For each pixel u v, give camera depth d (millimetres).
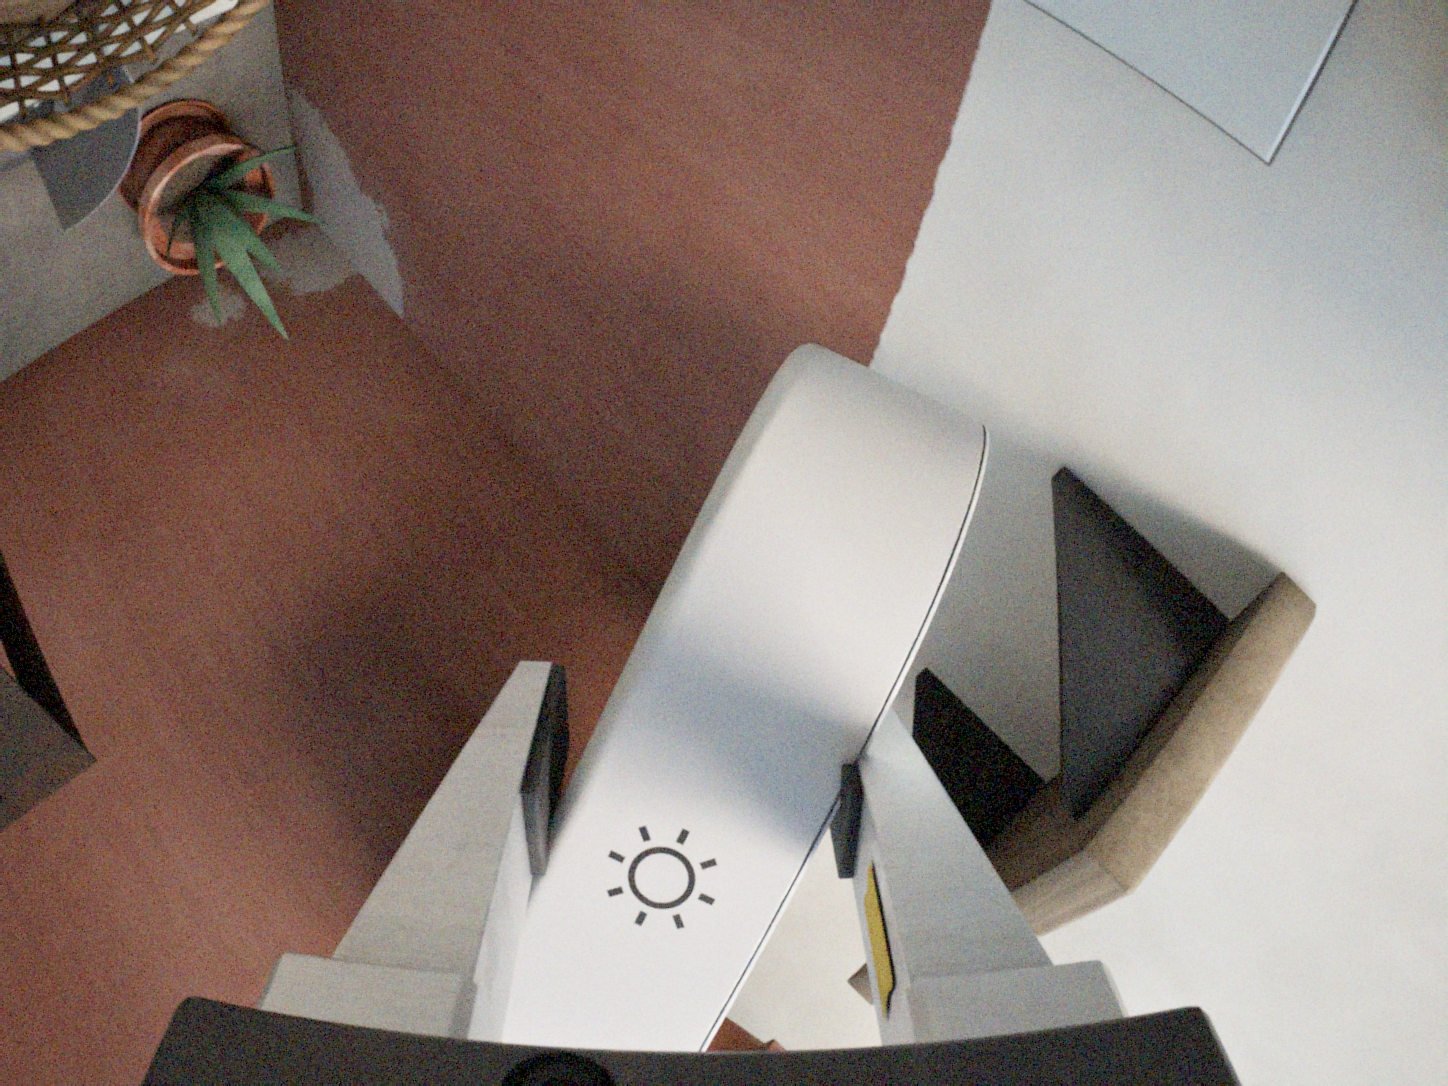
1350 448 393
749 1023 831
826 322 637
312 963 82
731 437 797
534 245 871
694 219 680
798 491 131
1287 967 594
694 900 125
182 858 824
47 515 1000
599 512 1075
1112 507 533
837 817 128
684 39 583
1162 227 416
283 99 1174
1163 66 363
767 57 542
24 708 487
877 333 606
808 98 538
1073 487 535
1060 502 527
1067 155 435
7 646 581
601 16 627
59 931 748
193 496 1049
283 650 967
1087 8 374
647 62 621
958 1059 64
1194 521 491
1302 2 297
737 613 128
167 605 969
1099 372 492
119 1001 727
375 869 859
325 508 1069
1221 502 471
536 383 1023
